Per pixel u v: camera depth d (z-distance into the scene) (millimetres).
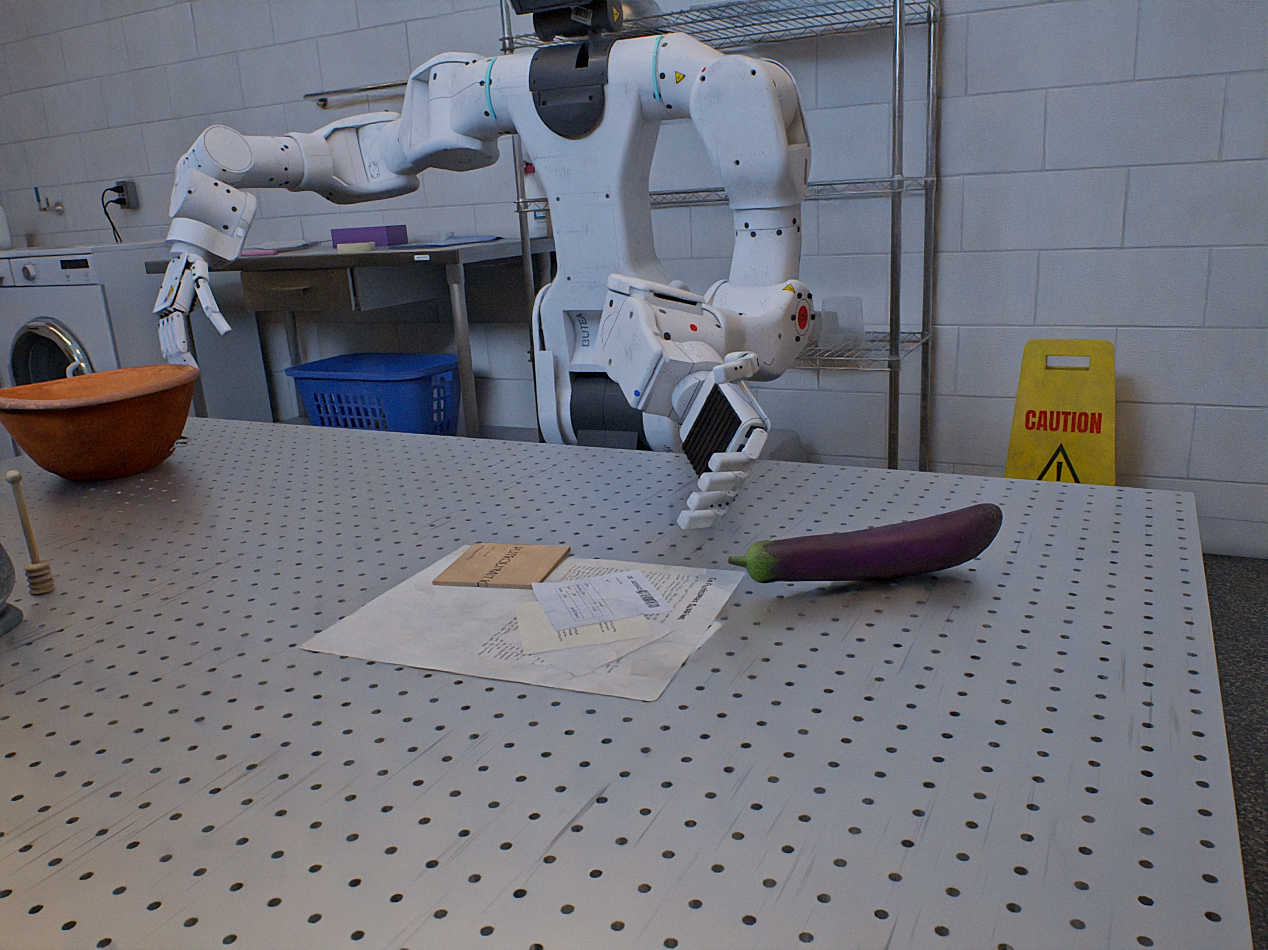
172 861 462
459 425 3446
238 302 3663
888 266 2716
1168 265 2409
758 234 1190
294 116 3497
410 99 1399
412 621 721
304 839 474
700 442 836
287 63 3444
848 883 423
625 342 894
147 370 1308
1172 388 2483
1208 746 507
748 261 1202
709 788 498
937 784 489
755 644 654
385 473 1141
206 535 950
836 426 2916
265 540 925
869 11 2431
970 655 621
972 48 2466
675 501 973
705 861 443
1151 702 553
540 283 3114
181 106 3729
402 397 3012
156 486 1143
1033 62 2414
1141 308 2463
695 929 401
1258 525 2477
